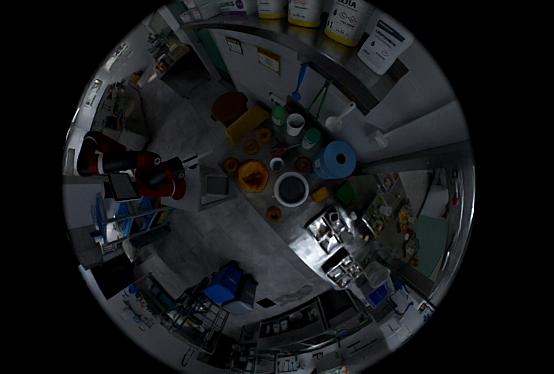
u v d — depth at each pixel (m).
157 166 0.360
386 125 0.289
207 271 1.797
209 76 1.738
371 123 0.352
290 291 1.697
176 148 1.800
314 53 0.135
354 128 0.464
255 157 0.797
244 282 1.529
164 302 1.566
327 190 0.768
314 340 0.931
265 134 0.790
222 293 1.110
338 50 0.119
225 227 1.749
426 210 1.220
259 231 1.714
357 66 0.118
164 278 1.924
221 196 1.591
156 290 1.669
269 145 0.789
